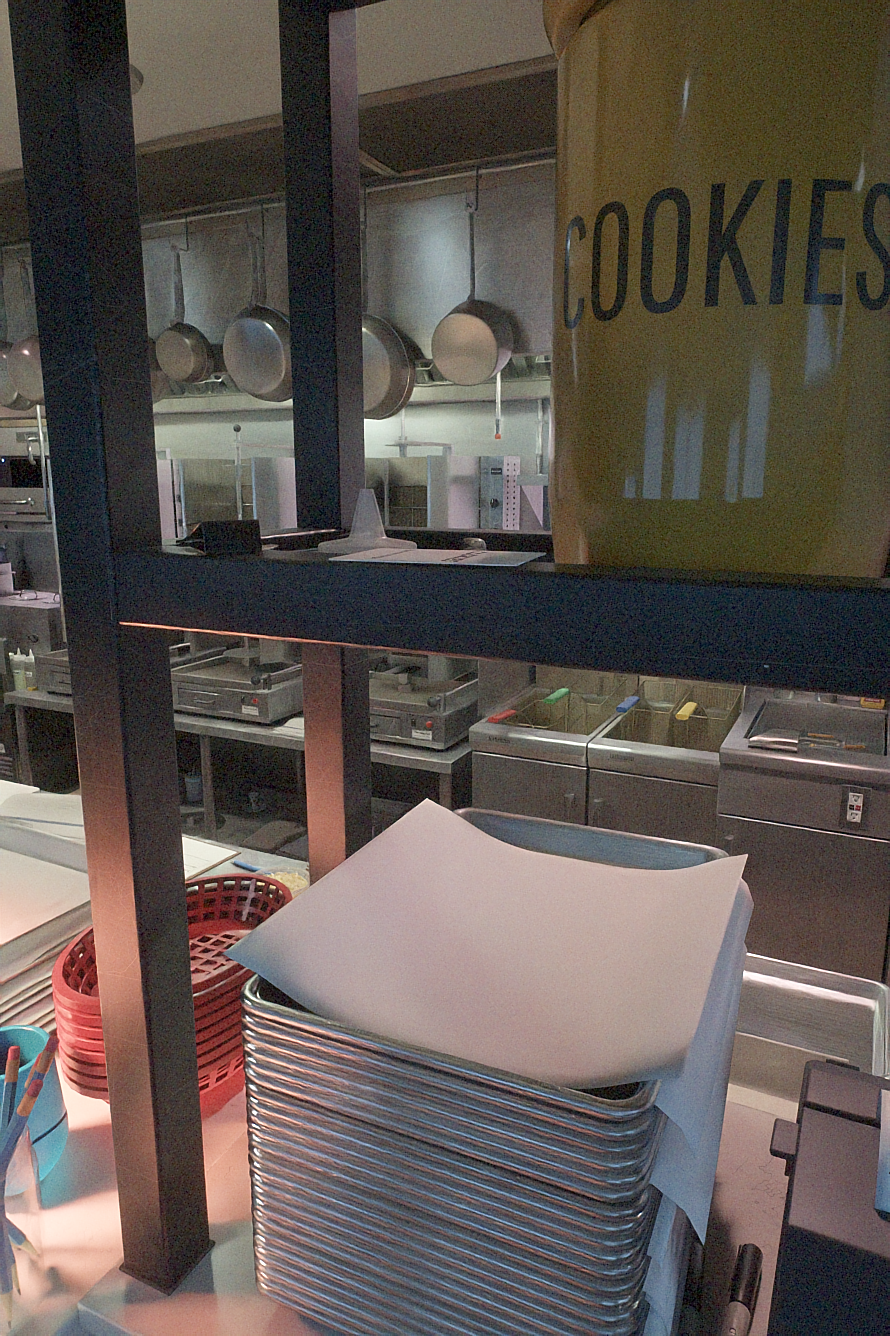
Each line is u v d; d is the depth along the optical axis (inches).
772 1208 24.67
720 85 13.33
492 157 79.31
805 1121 20.28
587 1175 16.70
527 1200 17.43
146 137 76.06
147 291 100.18
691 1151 16.68
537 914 25.15
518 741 109.75
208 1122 28.49
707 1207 17.90
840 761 91.13
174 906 20.95
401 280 86.49
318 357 25.04
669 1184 17.39
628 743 105.84
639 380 14.75
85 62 16.60
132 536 18.72
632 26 13.90
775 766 93.52
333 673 26.89
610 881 27.18
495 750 112.02
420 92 65.62
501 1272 18.12
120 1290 22.18
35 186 17.23
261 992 20.28
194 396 155.68
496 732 111.02
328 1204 19.80
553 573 14.14
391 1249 19.16
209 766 135.30
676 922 23.57
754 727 105.40
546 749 108.28
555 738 107.92
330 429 25.32
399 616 15.49
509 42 59.34
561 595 14.11
